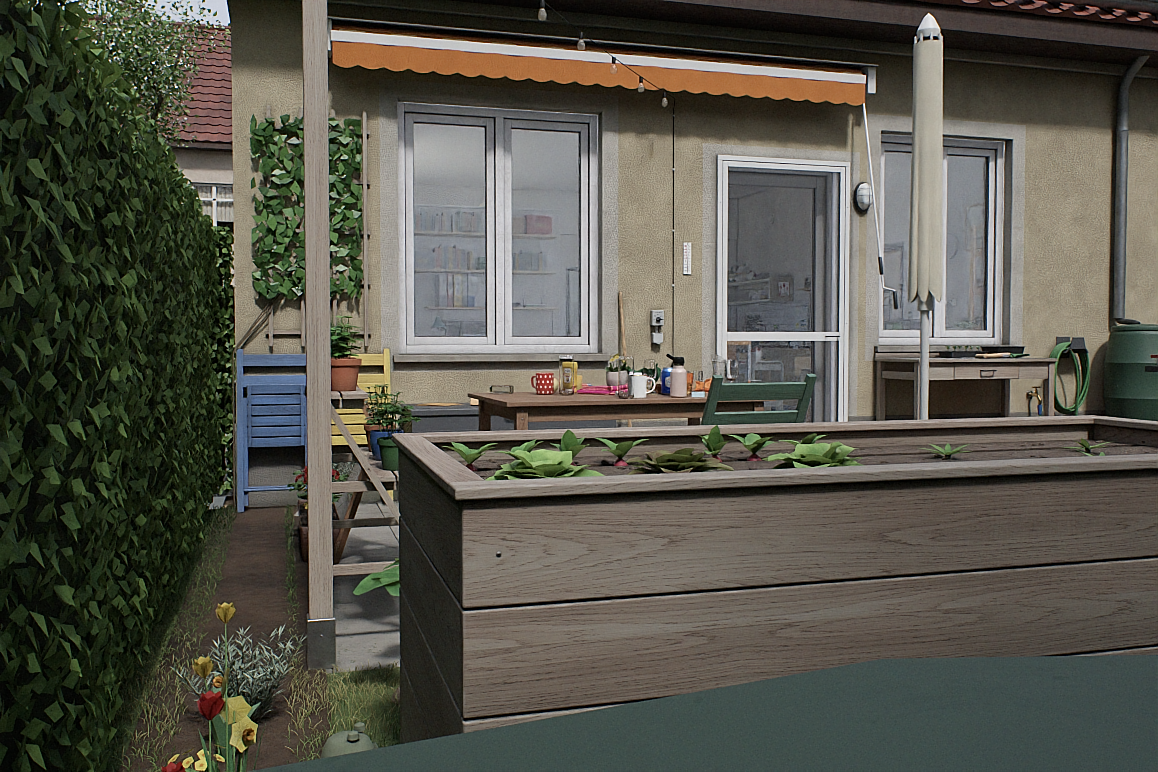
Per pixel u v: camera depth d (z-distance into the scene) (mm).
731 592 1487
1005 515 1618
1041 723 326
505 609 1391
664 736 330
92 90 2558
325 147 2979
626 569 1438
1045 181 7484
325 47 2969
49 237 1928
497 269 6439
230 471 5942
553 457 1719
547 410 4084
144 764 2344
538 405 4034
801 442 2181
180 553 3860
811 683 368
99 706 2008
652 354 6653
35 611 1654
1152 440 2432
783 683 370
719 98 6721
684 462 1785
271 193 5865
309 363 2989
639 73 6351
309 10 2952
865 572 1549
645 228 6607
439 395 6263
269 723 2598
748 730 331
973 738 314
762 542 1497
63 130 2021
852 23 6613
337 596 3886
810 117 6917
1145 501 1697
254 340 5941
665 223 6645
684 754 316
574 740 332
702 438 2301
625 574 1438
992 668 387
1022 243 7446
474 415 5724
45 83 1801
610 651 1436
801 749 314
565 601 1429
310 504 3004
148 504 3191
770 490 1498
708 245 6737
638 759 314
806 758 307
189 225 4258
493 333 6467
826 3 6477
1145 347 7235
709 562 1474
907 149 7279
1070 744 308
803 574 1519
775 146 6850
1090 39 7068
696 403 4293
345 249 6014
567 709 1427
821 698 354
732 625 1488
